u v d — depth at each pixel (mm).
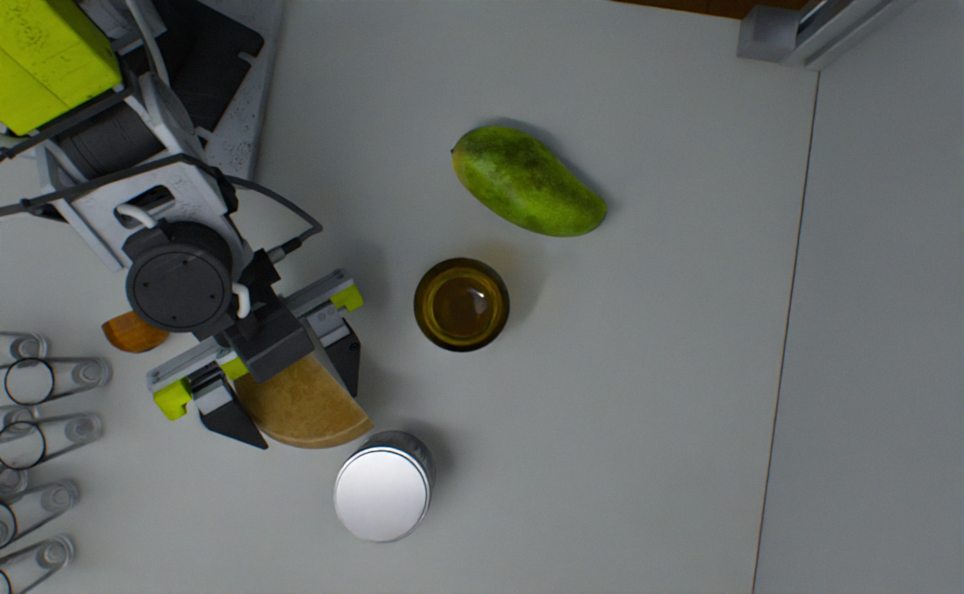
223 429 505
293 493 621
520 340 629
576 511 621
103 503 621
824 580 508
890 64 525
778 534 587
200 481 622
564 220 593
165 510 620
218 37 615
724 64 642
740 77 641
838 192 574
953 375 407
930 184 455
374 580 618
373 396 626
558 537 620
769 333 629
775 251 633
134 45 552
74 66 366
